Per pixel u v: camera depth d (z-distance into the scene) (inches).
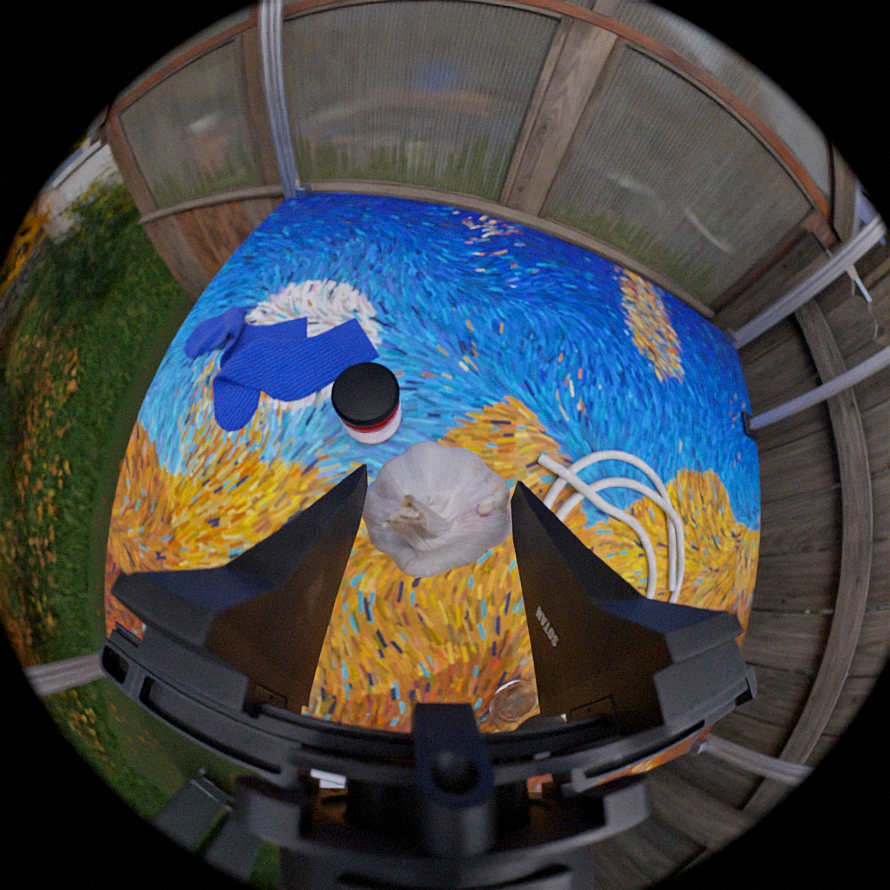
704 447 16.23
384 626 11.06
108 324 42.61
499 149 18.08
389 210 17.80
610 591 2.35
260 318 13.97
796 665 8.12
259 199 23.11
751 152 6.58
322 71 9.20
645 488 14.04
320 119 14.84
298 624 2.23
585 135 14.30
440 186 23.28
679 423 16.28
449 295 15.97
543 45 6.44
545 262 18.20
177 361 12.52
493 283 16.74
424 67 10.11
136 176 11.60
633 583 13.03
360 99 13.20
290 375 13.20
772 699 8.42
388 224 17.27
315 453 12.60
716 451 16.39
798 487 15.62
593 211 21.99
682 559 13.32
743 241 15.99
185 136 10.58
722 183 11.86
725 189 12.22
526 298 16.79
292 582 2.11
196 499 11.00
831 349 10.68
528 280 17.32
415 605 11.51
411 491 3.97
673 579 12.92
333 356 13.77
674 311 19.74
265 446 12.29
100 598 27.21
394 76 10.97
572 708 2.06
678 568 13.34
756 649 14.00
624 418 15.53
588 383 15.73
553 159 17.53
